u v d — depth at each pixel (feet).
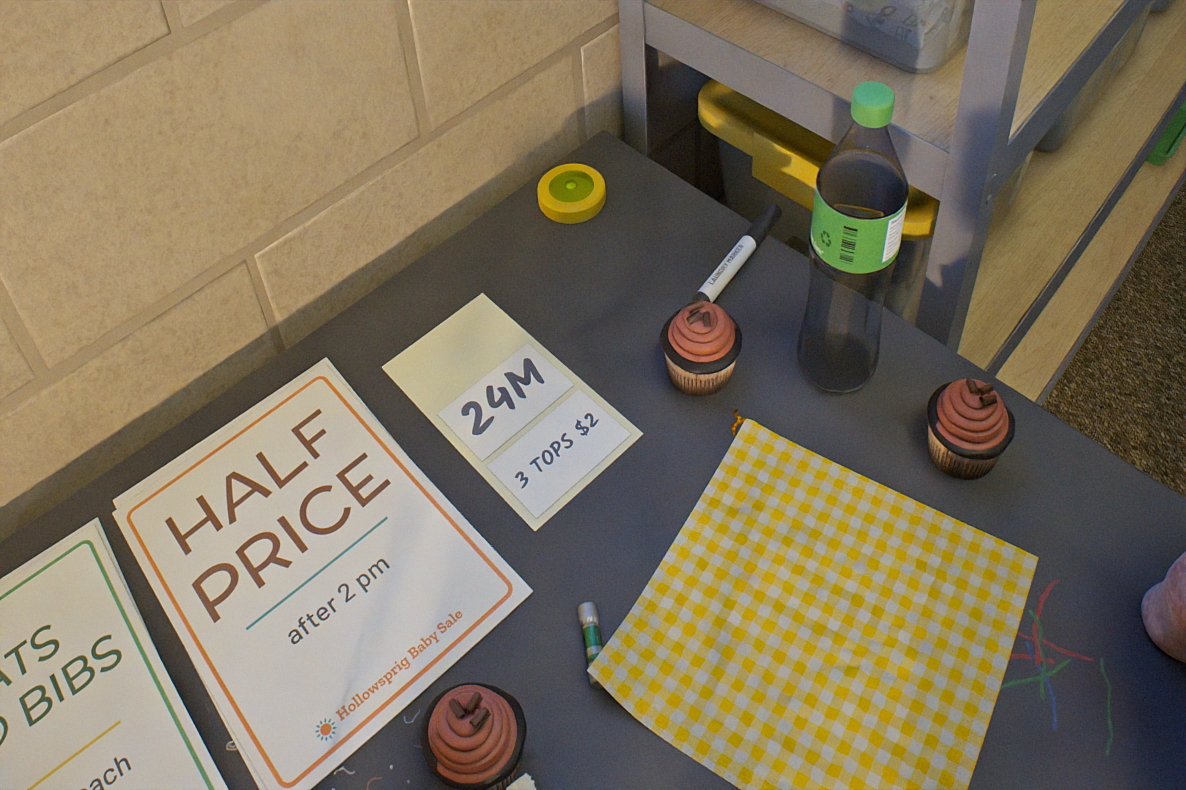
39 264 2.326
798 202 3.179
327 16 2.648
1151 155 5.614
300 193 2.806
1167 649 1.718
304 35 2.621
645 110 3.491
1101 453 2.110
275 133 2.672
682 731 1.805
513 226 3.064
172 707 1.962
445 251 3.018
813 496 2.175
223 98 2.522
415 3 2.828
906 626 1.888
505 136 3.295
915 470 2.180
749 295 2.701
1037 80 2.651
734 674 1.879
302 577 2.192
